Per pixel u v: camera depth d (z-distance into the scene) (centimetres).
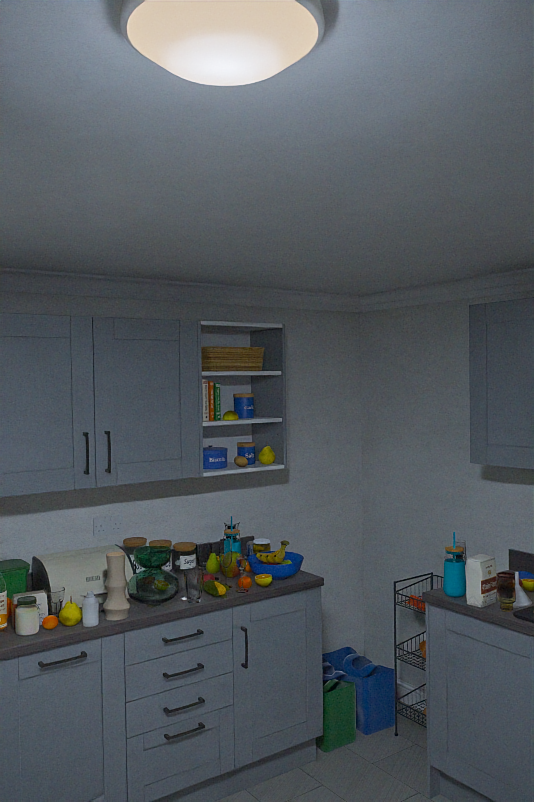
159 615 285.7
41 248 258.4
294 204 199.6
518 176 175.2
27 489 282.4
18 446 281.2
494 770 284.3
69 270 309.1
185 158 157.2
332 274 332.0
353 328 424.4
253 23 88.4
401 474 403.0
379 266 310.7
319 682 337.0
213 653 302.9
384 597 416.9
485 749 287.6
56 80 116.0
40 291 315.2
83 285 325.7
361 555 430.4
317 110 130.5
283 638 325.6
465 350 363.9
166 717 290.3
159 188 181.1
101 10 94.5
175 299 353.9
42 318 285.0
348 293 405.4
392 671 376.1
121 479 305.5
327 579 415.1
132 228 227.3
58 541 322.7
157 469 315.3
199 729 295.1
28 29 99.3
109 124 136.0
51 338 288.3
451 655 300.8
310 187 182.3
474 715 291.7
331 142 148.1
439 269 321.7
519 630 269.3
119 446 305.9
